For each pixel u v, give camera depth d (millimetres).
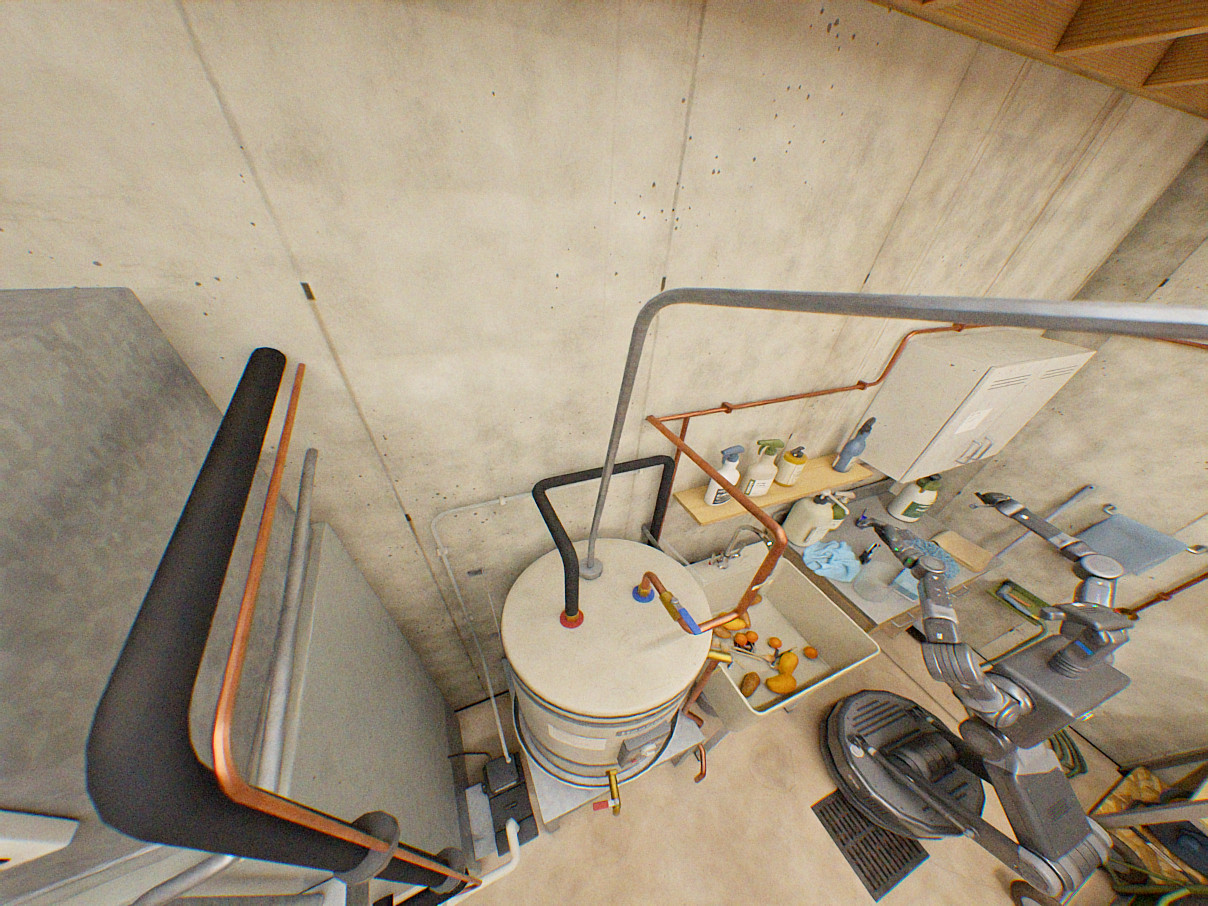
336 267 599
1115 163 1150
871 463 1553
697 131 671
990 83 827
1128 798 1631
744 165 738
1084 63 840
